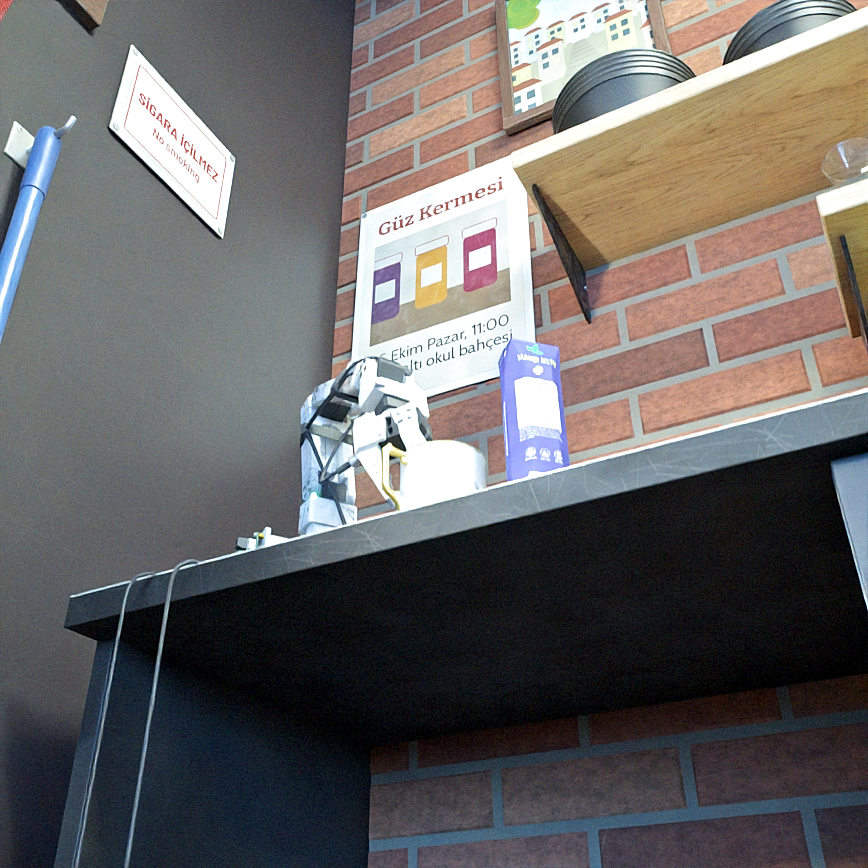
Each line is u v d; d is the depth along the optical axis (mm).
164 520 1103
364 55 1990
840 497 577
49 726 885
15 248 939
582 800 1034
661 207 1296
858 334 1134
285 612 805
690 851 958
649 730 1035
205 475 1194
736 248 1291
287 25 1763
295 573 736
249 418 1315
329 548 727
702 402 1199
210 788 913
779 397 1153
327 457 1022
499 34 1753
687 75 1264
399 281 1583
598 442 1246
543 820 1045
